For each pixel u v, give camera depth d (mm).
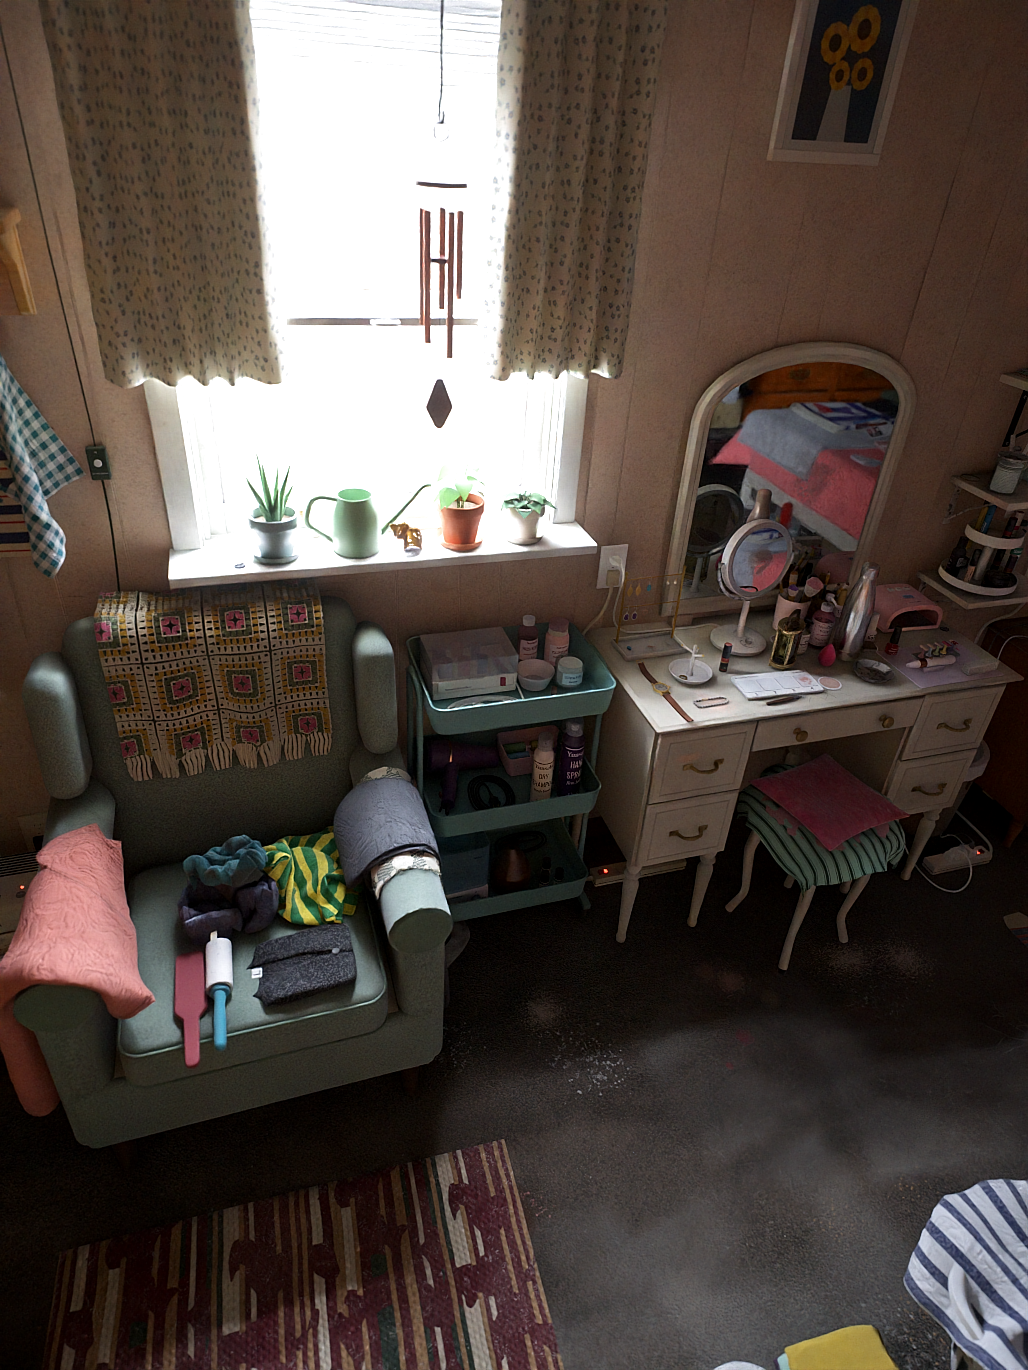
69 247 1463
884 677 2097
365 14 1391
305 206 1493
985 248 1982
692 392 1953
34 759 1954
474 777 2210
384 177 1502
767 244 1822
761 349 1948
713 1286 1657
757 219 1787
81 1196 1725
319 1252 1661
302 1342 1543
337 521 1763
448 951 2259
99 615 1692
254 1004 1604
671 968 2261
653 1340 1579
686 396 1955
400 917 1569
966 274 2003
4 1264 1624
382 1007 1670
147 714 1752
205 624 1716
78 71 1256
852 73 1674
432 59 1437
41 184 1408
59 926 1464
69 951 1428
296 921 1746
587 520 2051
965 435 2257
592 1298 1628
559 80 1435
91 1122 1616
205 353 1521
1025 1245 1495
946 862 2611
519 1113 1912
